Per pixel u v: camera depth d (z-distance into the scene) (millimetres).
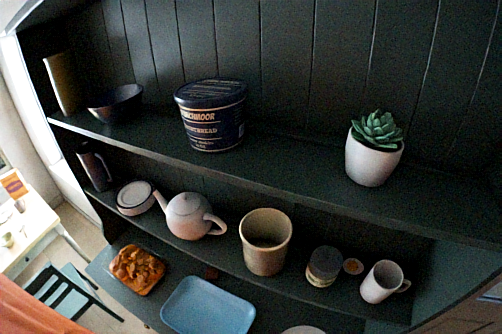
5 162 1743
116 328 1339
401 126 349
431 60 267
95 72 624
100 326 1326
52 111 626
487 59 217
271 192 317
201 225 583
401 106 331
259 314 771
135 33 471
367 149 266
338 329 694
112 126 490
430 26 240
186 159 369
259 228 586
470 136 291
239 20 366
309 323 728
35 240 1143
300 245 615
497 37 192
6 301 283
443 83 275
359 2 271
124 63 545
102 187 786
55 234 1334
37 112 1594
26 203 1411
